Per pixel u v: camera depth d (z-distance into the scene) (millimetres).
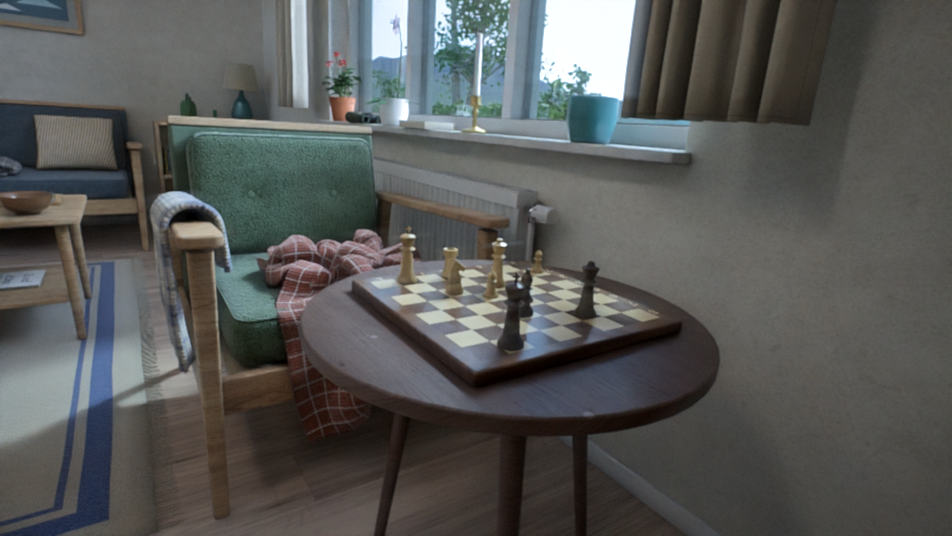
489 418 498
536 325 681
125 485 1143
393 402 523
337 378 566
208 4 3582
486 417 498
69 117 3101
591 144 1166
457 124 1911
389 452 943
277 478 1205
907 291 764
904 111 747
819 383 876
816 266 863
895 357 784
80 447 1258
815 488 897
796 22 687
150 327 1966
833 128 823
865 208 798
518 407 513
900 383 781
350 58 2712
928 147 729
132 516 1060
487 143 1497
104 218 3541
